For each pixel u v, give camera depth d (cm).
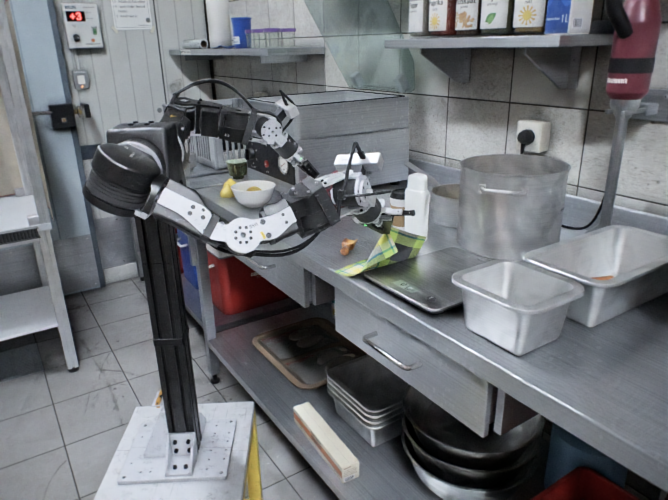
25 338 279.0
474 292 87.3
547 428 172.8
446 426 155.2
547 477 147.7
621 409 74.3
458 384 96.0
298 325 235.7
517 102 156.8
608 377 81.3
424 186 132.1
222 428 136.2
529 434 141.5
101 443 203.5
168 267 110.5
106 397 230.2
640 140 129.9
